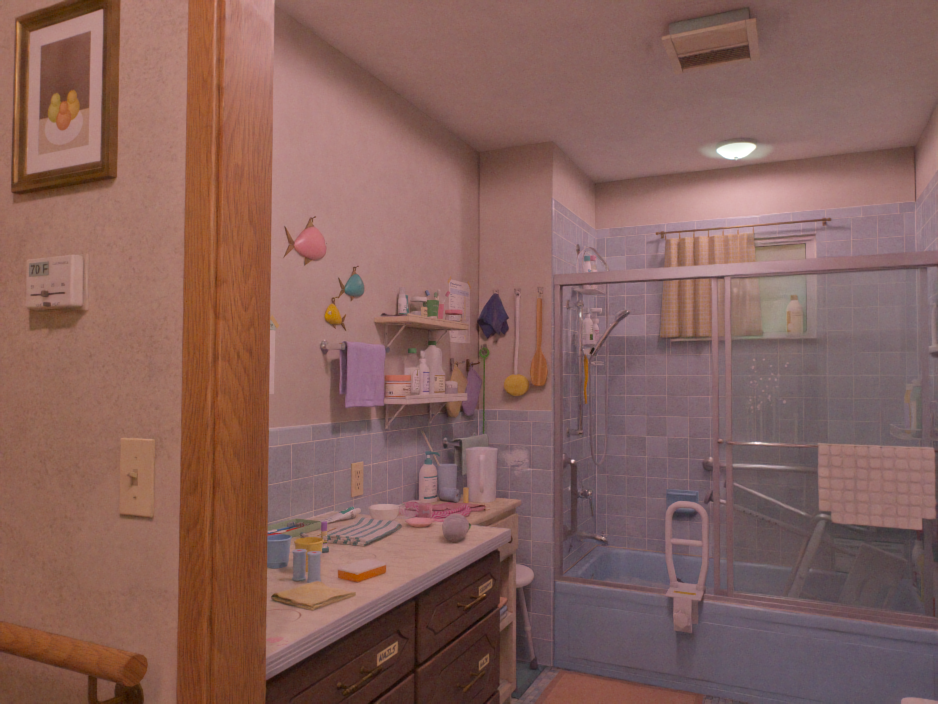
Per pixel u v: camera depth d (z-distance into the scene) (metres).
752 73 2.501
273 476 2.017
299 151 2.147
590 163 3.553
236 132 1.013
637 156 3.439
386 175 2.607
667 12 2.086
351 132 2.402
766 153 3.386
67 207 1.130
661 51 2.335
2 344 1.191
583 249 3.525
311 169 2.199
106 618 1.063
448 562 1.661
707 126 3.027
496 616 1.961
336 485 2.294
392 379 2.489
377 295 2.541
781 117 2.920
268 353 1.070
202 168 0.988
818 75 2.515
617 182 3.857
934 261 2.582
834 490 2.641
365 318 2.468
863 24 2.153
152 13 1.061
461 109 2.845
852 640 2.648
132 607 1.040
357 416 2.417
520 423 3.238
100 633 1.067
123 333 1.066
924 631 2.551
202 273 0.982
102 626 1.066
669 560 2.966
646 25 2.164
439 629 1.647
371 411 2.497
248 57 1.037
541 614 3.167
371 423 2.487
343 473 2.330
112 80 1.077
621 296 3.823
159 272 1.038
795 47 2.304
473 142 3.243
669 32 2.150
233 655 0.997
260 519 1.050
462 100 2.753
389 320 2.491
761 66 2.444
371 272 2.507
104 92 1.074
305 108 2.175
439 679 1.644
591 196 3.835
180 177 1.026
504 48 2.318
